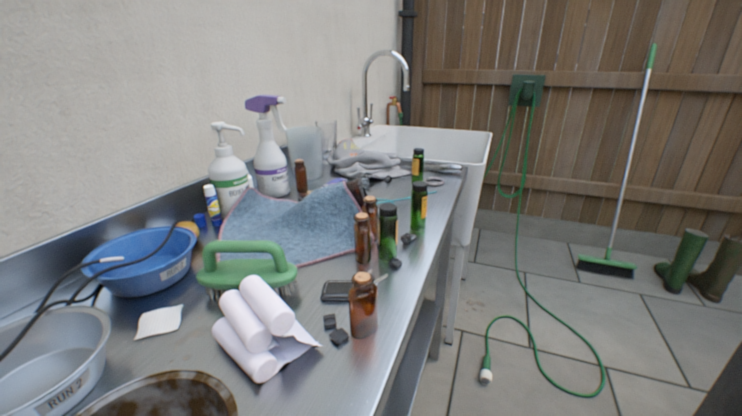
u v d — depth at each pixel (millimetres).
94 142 525
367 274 392
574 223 2192
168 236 548
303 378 358
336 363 376
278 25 902
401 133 1695
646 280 1865
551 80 1884
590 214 2142
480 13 1914
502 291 1787
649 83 1730
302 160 832
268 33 870
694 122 1762
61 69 471
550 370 1329
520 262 2040
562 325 1554
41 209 472
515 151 2153
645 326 1542
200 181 720
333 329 423
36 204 466
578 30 1783
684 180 1881
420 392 1246
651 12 1646
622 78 1763
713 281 1672
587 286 1820
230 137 798
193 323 433
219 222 682
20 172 445
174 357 383
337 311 454
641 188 1942
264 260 503
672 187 1923
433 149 1665
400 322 435
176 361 378
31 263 461
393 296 482
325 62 1164
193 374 307
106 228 550
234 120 803
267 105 749
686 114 1758
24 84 435
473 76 2021
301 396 339
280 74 941
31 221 463
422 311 1231
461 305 1688
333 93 1251
